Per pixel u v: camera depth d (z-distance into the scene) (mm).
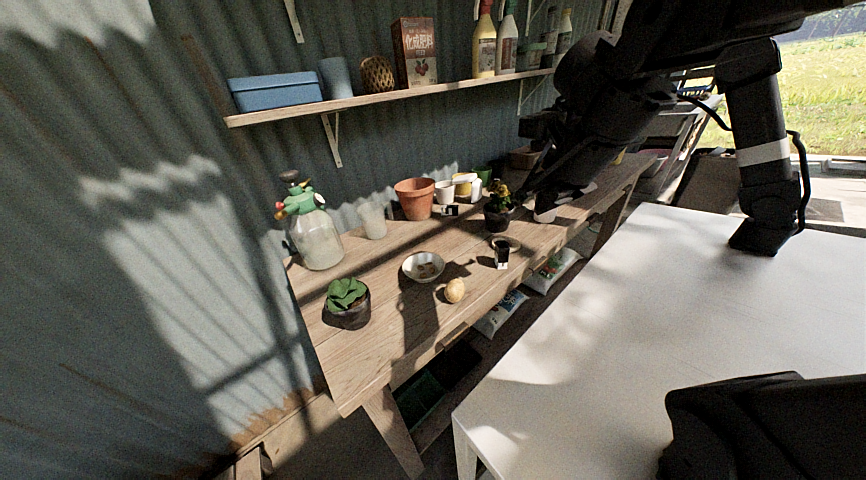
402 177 910
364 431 945
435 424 795
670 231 529
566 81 249
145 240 536
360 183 820
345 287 438
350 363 393
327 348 426
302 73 460
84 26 396
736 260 428
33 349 497
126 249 531
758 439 144
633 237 532
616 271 453
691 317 350
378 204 884
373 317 472
